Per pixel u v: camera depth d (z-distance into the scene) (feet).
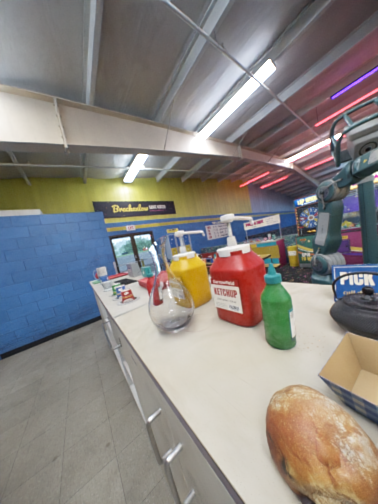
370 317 0.874
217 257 1.507
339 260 2.341
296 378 0.795
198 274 1.991
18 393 5.253
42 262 9.092
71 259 10.005
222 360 1.035
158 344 1.370
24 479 2.892
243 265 1.281
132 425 3.555
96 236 10.968
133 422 3.619
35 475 2.927
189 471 0.926
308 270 11.972
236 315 1.369
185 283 1.918
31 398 4.925
